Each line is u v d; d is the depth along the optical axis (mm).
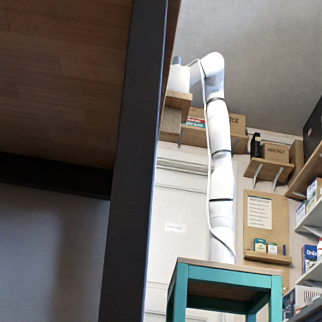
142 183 446
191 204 3987
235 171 3988
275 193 3982
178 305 1476
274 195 3962
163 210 3943
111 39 730
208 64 1958
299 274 3778
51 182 1055
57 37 738
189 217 3949
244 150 4079
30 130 977
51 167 1067
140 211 437
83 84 831
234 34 3252
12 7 693
